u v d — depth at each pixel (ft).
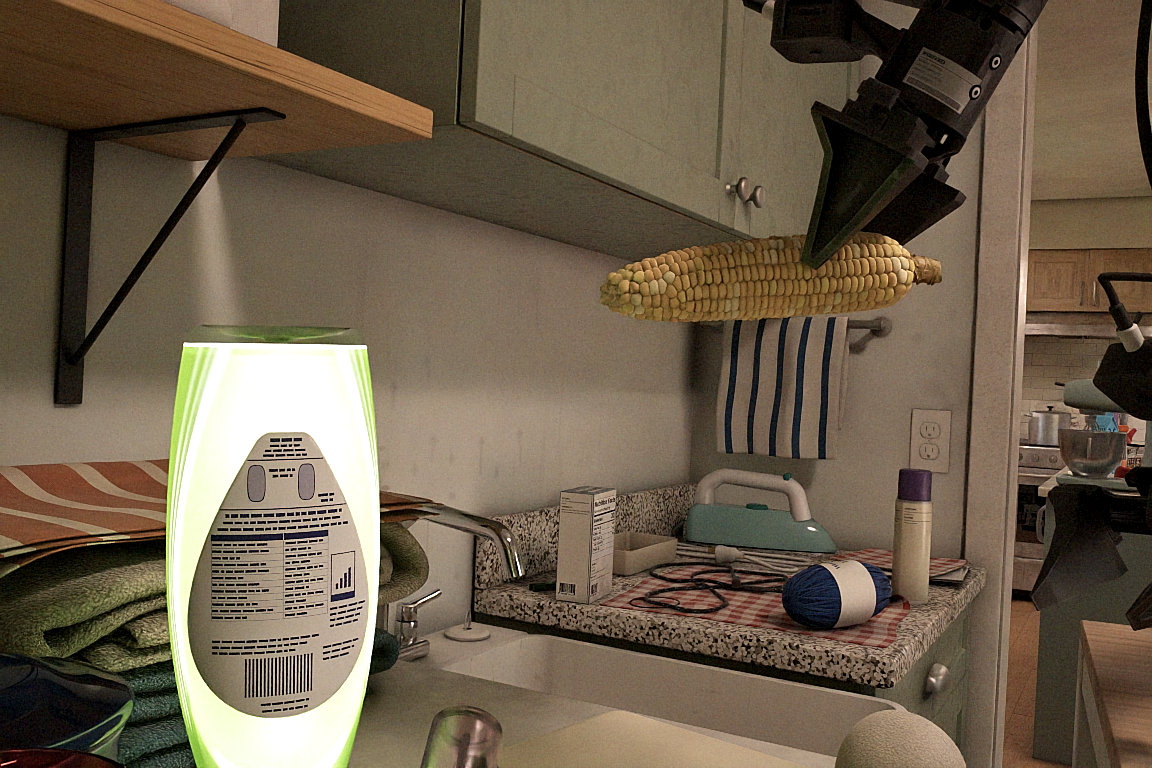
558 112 3.260
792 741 3.904
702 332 6.966
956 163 6.182
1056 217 20.573
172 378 3.270
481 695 2.360
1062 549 1.987
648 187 3.854
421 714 2.209
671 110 4.065
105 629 1.690
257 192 3.546
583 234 5.012
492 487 4.900
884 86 1.609
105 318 2.857
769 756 2.037
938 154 1.818
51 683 1.279
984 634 5.996
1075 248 20.391
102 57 2.165
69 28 1.979
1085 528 2.022
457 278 4.584
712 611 4.479
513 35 3.016
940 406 6.198
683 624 4.259
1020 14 1.724
